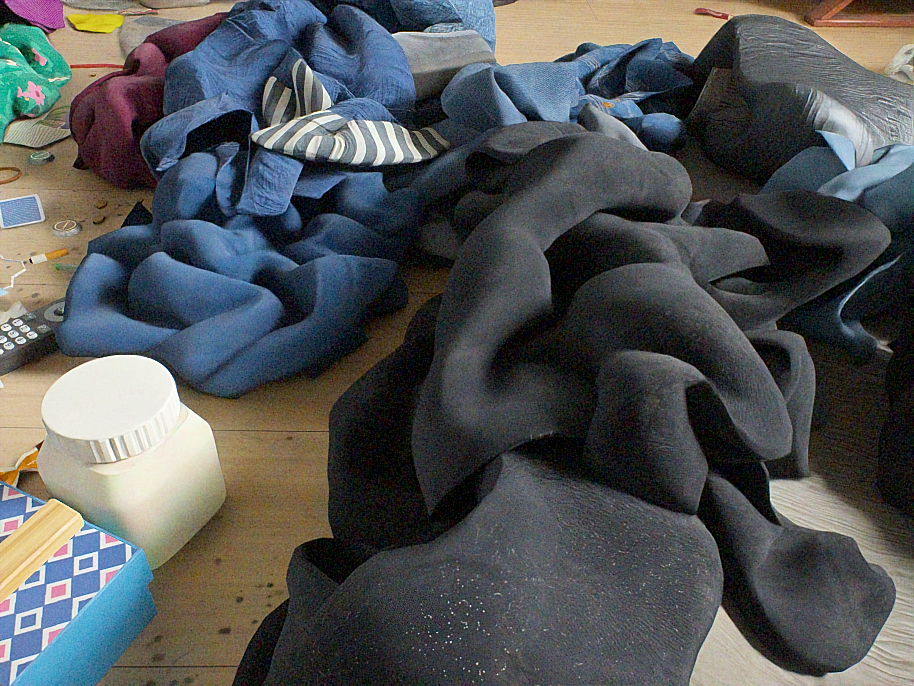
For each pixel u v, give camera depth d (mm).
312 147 694
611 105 921
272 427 591
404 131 758
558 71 811
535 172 596
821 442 592
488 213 637
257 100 871
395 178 768
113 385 450
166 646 447
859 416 619
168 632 454
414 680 248
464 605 260
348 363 655
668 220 656
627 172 555
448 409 379
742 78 905
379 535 470
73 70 1160
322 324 589
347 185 720
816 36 947
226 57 887
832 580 378
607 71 1059
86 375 456
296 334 587
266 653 425
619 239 535
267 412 603
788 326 708
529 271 481
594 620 293
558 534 318
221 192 695
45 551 392
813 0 1712
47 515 403
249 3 980
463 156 746
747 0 1684
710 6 1629
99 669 426
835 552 386
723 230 661
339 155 701
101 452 424
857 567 383
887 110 867
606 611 301
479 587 266
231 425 590
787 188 838
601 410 347
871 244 609
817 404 585
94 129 851
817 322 654
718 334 373
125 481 434
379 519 468
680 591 322
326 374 642
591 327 418
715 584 333
